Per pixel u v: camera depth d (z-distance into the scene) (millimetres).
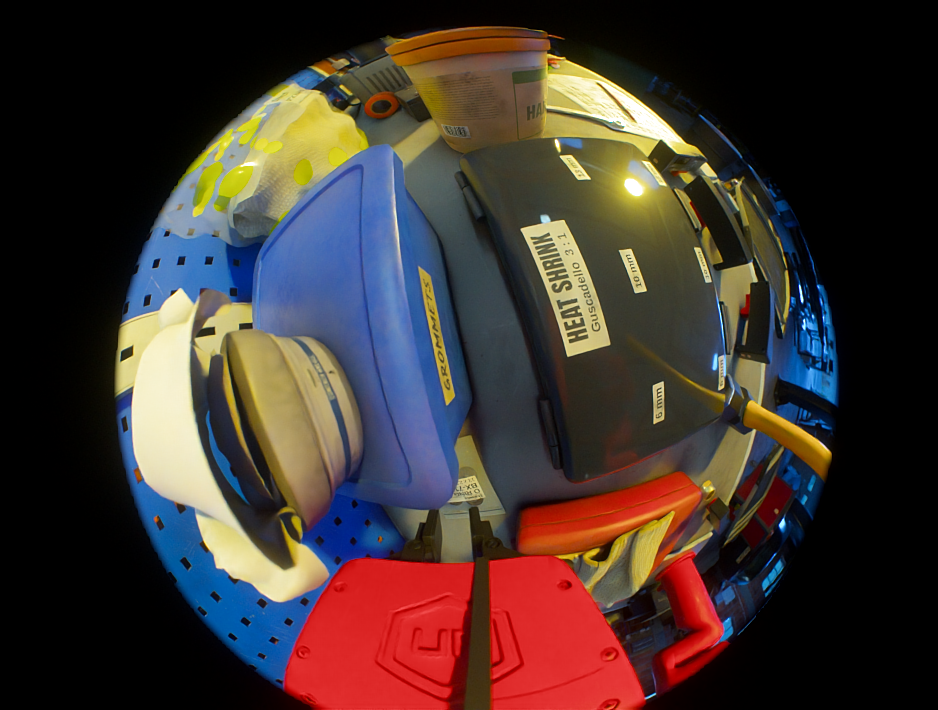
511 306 160
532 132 80
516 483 198
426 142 118
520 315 161
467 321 170
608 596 132
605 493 179
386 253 55
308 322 70
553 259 98
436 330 106
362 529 196
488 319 166
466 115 59
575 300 102
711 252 86
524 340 165
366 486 82
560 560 58
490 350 172
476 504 203
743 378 106
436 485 72
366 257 56
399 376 64
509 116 58
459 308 168
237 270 77
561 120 77
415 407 65
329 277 63
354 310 64
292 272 66
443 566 58
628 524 126
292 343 52
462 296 165
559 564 55
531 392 174
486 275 157
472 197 103
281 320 74
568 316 105
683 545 179
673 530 116
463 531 234
